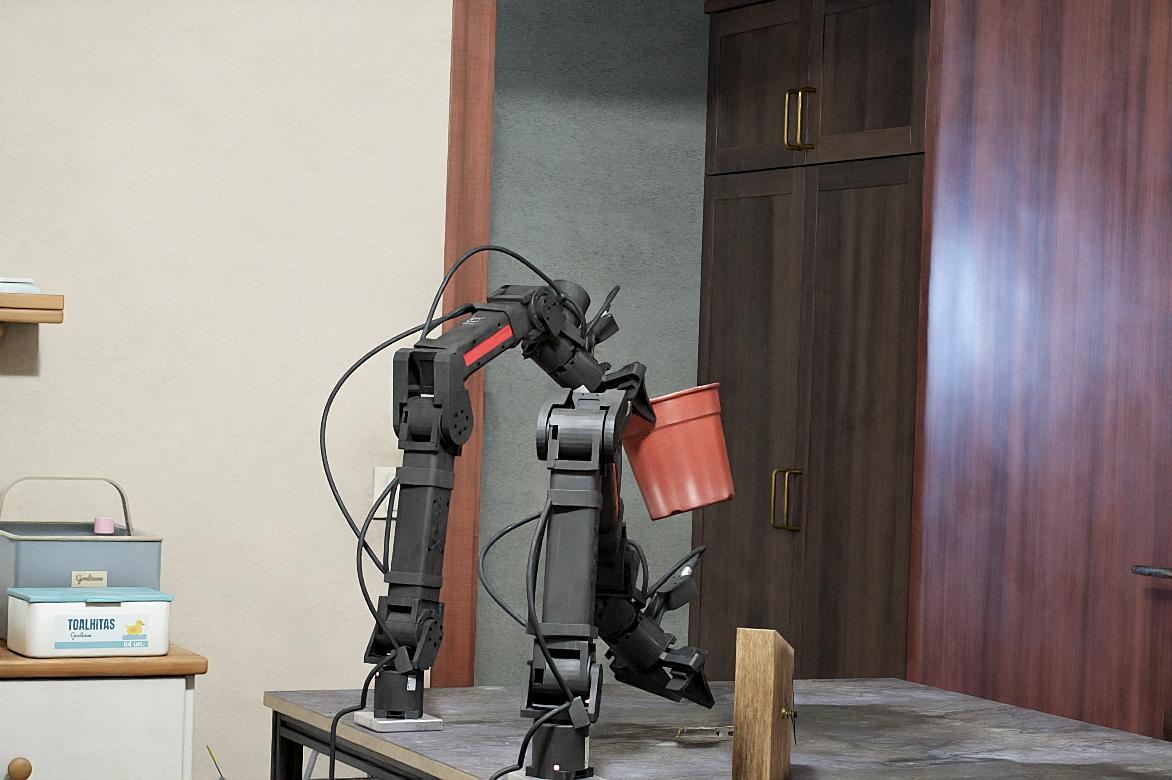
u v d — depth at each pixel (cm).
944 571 469.8
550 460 296.0
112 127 417.5
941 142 474.5
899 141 542.6
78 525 411.1
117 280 418.5
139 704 369.9
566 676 292.5
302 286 430.4
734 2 609.0
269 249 428.1
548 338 360.5
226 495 426.4
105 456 418.6
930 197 486.5
